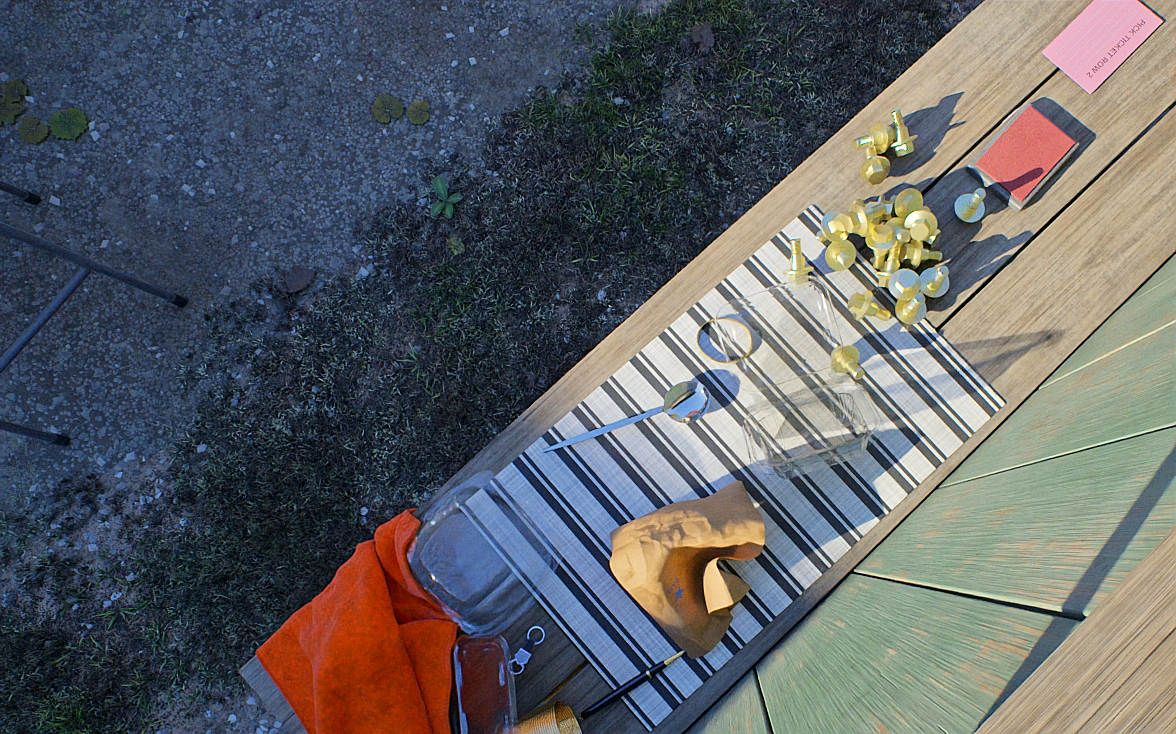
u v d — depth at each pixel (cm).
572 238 164.5
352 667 62.6
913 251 71.3
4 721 151.8
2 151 168.8
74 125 169.1
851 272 73.7
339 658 62.3
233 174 167.8
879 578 60.0
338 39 172.2
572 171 165.5
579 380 72.6
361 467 158.4
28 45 172.3
